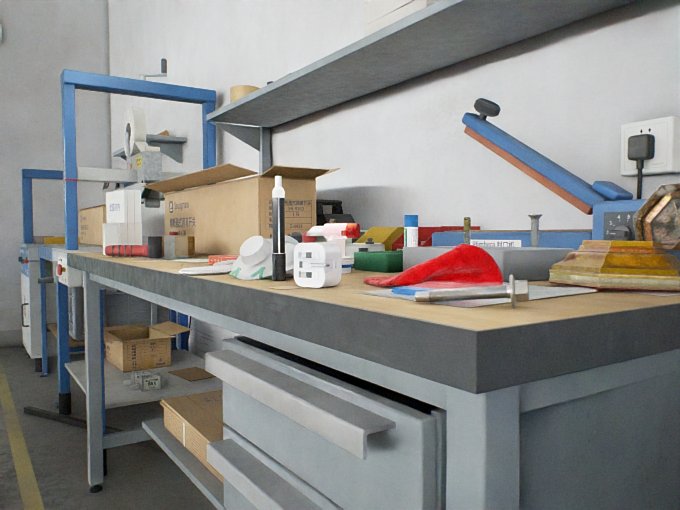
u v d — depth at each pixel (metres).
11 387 3.022
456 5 0.980
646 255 0.589
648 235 0.685
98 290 1.777
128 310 2.893
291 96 1.632
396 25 1.107
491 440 0.413
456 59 1.287
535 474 0.521
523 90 1.173
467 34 1.124
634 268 0.577
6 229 4.064
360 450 0.454
